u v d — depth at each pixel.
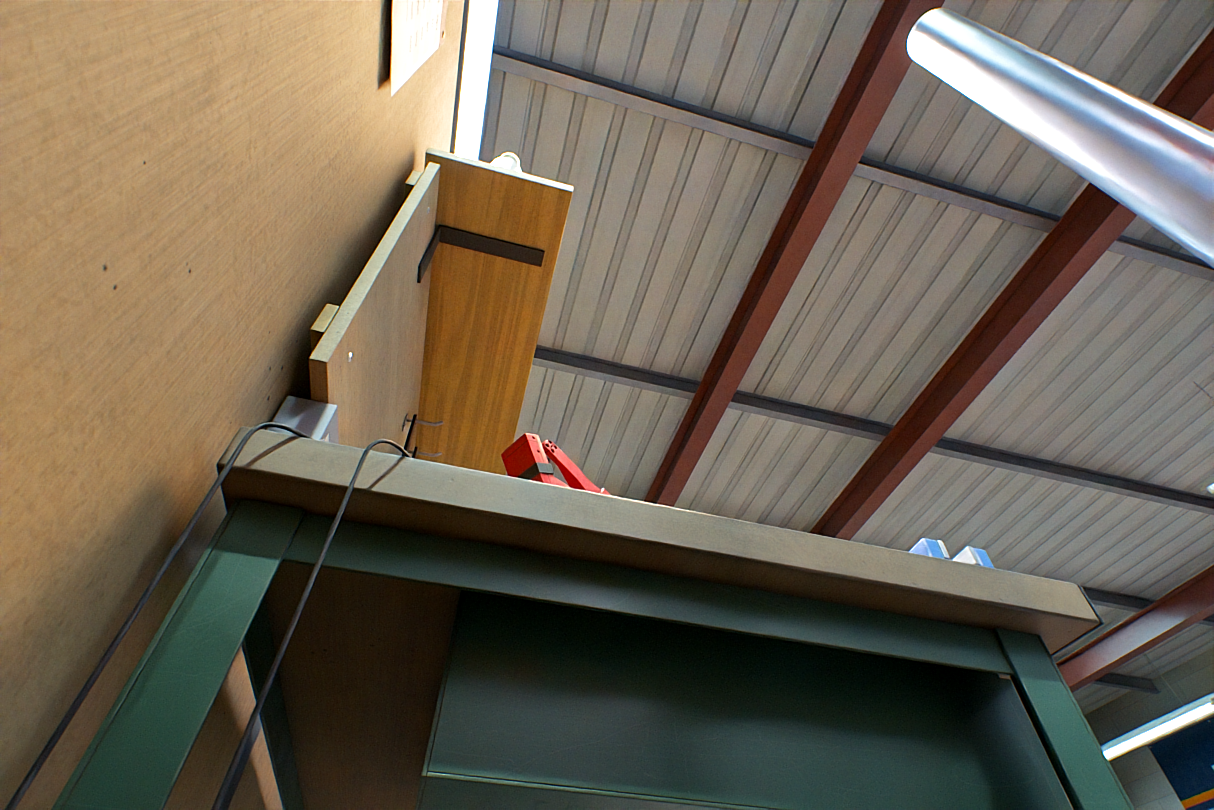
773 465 4.784
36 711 0.314
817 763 0.465
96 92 0.268
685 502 5.094
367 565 0.422
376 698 0.642
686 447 4.100
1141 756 6.982
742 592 0.489
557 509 0.456
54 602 0.310
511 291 1.068
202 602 0.373
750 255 3.606
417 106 0.855
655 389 4.102
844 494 4.759
